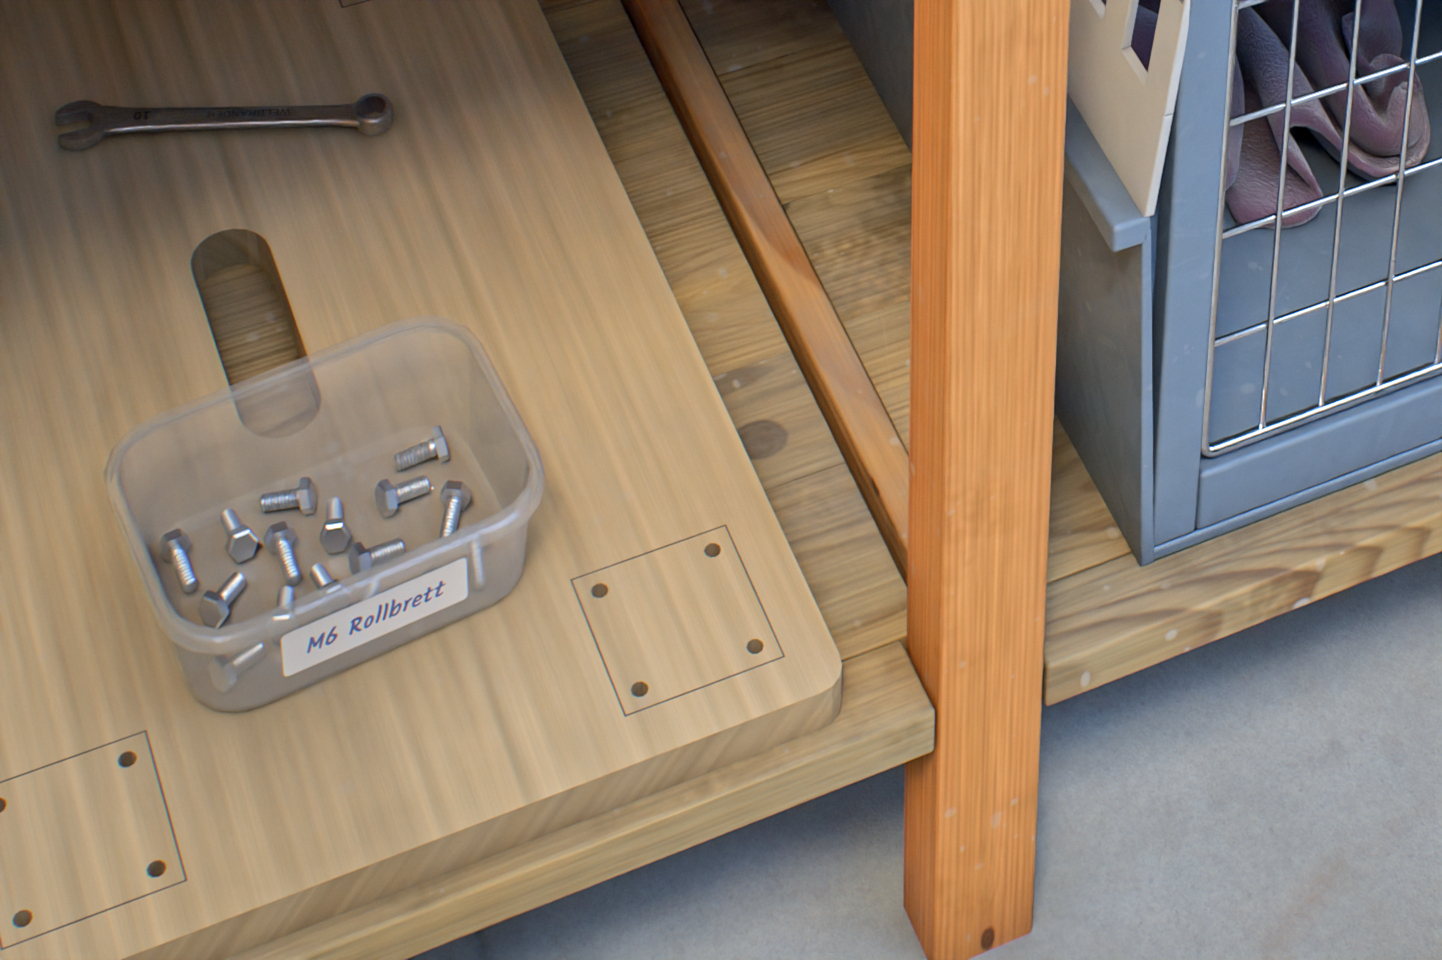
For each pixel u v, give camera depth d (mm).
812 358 1321
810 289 1347
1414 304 1367
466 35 1434
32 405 1264
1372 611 1424
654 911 1290
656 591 1218
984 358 1135
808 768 1190
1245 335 1240
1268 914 1308
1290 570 1268
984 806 1246
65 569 1207
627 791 1166
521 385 1288
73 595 1199
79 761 1147
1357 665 1402
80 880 1112
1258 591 1263
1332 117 1439
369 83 1408
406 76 1413
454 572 1184
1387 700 1389
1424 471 1309
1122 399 1240
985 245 1111
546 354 1301
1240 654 1402
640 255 1344
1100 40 1196
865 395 1307
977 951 1284
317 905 1121
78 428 1257
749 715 1180
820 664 1199
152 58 1410
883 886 1305
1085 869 1318
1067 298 1273
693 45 1451
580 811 1160
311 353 1293
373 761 1155
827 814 1328
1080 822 1334
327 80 1408
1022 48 1077
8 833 1123
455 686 1181
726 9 1484
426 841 1132
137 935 1098
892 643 1230
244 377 1304
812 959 1279
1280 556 1272
